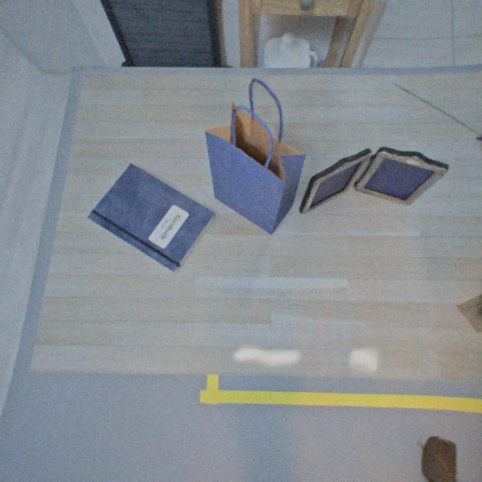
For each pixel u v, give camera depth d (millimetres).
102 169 743
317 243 688
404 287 660
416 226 695
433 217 700
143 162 746
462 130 757
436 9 1825
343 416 599
